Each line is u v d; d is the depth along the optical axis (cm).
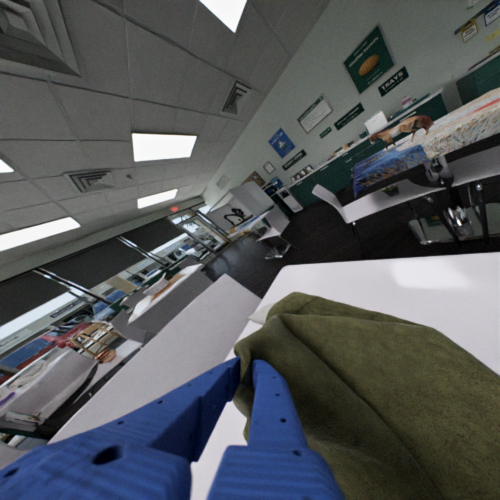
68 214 241.2
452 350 8.0
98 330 277.9
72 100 122.0
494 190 91.4
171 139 223.7
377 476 6.1
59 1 81.8
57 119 127.2
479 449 6.0
